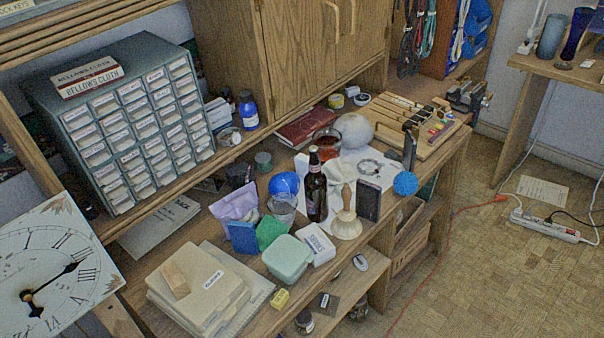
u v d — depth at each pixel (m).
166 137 0.955
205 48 1.133
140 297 0.970
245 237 0.993
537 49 1.557
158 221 1.137
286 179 1.108
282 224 1.031
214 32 1.058
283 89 1.092
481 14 1.946
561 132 2.036
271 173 1.248
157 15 1.069
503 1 1.875
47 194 0.893
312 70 1.146
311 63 1.130
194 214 1.142
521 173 2.103
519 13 1.880
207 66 1.180
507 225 1.872
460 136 1.306
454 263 1.749
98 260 0.659
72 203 0.583
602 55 1.536
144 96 0.834
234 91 1.148
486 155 2.220
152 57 0.854
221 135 1.085
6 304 0.576
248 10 0.912
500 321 1.551
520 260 1.735
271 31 0.973
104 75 0.773
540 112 2.056
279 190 1.102
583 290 1.616
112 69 0.778
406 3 1.281
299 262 0.927
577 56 1.544
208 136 1.015
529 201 1.965
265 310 0.921
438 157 1.242
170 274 0.874
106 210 0.898
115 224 0.896
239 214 1.014
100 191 0.900
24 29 0.612
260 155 1.248
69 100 0.753
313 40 1.095
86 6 0.661
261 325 0.896
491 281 1.675
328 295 1.250
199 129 1.038
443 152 1.257
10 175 0.975
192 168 1.011
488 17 1.899
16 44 0.612
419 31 1.326
